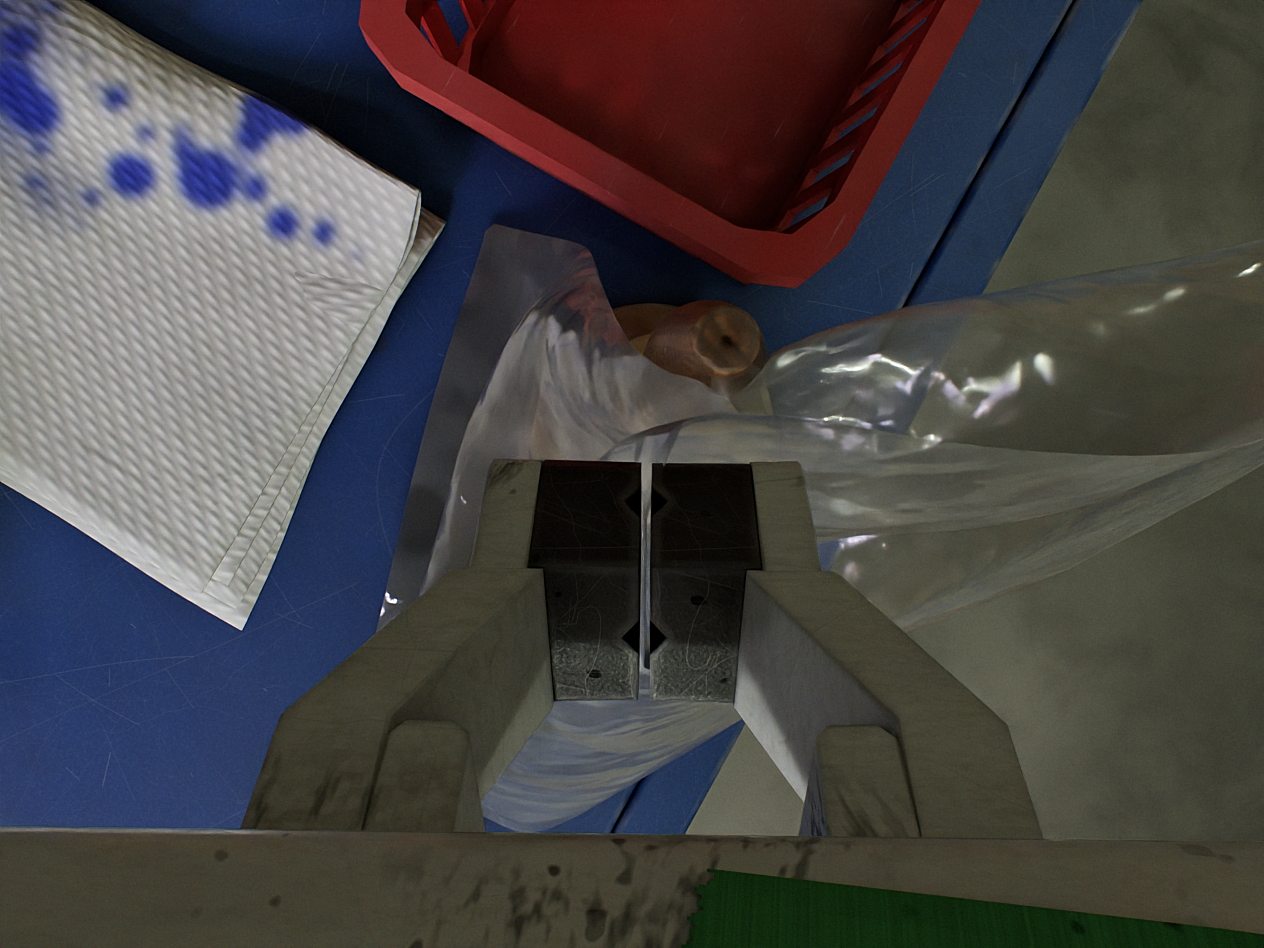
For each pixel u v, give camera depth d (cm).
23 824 33.1
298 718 7.3
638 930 5.3
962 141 36.0
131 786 33.3
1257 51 143.1
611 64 34.8
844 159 35.7
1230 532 140.5
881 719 7.5
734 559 8.8
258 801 6.8
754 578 8.6
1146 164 141.4
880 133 28.6
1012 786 6.9
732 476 9.7
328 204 33.2
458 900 5.5
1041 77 36.3
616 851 5.8
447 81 27.8
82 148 32.9
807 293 35.4
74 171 33.0
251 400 33.5
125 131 32.7
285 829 6.6
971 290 35.8
